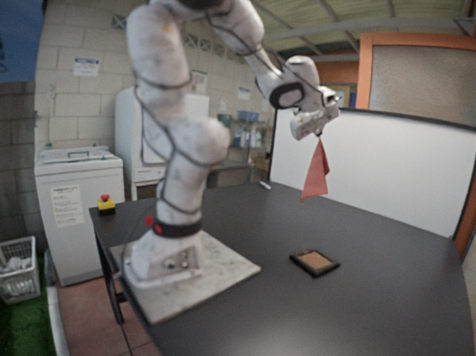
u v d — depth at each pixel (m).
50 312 0.977
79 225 1.221
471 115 0.739
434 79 0.858
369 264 0.636
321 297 0.491
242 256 0.659
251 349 0.344
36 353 0.685
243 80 2.680
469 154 0.724
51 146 1.332
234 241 0.747
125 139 1.487
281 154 1.618
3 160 1.144
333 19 1.713
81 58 1.371
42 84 1.222
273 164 1.686
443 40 0.743
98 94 1.582
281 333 0.383
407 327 0.364
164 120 0.455
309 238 0.808
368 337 0.357
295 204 1.197
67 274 1.205
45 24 1.054
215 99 2.466
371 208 1.171
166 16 0.325
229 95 2.595
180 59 0.374
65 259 1.182
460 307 0.381
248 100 2.837
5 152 1.144
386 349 0.318
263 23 2.160
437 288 0.481
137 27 0.313
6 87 1.009
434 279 0.526
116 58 1.580
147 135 0.475
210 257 0.612
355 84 2.533
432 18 1.092
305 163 1.478
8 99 1.058
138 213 0.885
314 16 1.843
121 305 1.209
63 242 1.158
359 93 1.217
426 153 0.900
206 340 0.356
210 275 0.532
